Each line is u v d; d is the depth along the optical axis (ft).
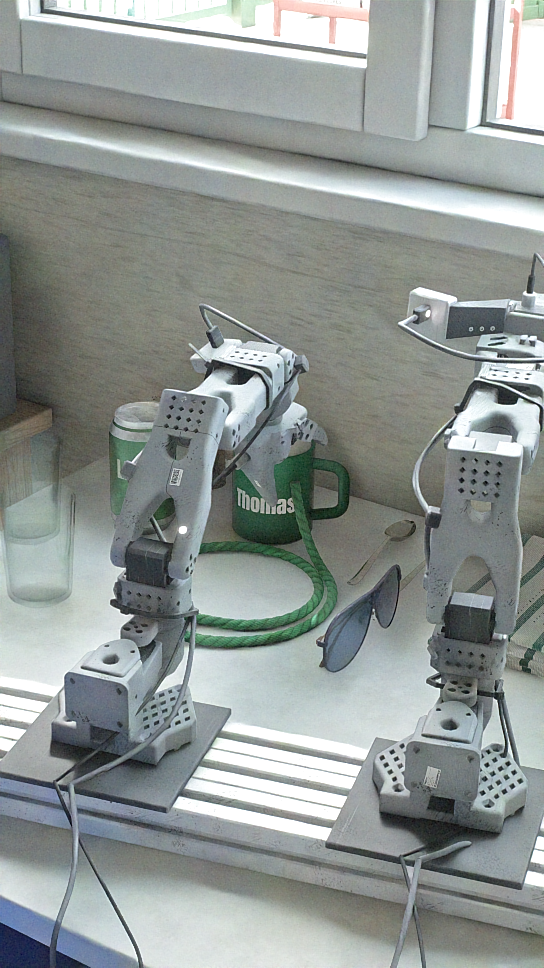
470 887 3.649
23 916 3.704
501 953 3.592
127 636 4.019
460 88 4.960
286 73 5.192
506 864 3.630
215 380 4.423
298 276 5.514
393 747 3.932
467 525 3.723
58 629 4.815
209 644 4.732
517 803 3.792
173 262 5.788
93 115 5.770
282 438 4.697
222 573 5.152
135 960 3.547
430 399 5.395
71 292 6.103
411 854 3.603
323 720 4.410
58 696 4.112
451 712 3.749
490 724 4.411
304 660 4.688
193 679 4.583
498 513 3.691
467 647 3.839
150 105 5.618
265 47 5.293
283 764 3.991
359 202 4.928
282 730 4.362
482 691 3.860
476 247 4.766
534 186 4.938
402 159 5.153
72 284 6.087
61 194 5.964
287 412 4.760
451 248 5.156
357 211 4.943
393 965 3.401
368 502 5.643
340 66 5.079
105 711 3.889
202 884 3.781
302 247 5.465
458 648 3.846
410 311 4.311
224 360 4.456
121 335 6.041
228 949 3.583
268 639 4.746
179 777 3.899
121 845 3.904
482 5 4.876
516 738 4.353
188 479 4.066
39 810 3.951
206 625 4.856
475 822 3.731
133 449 5.225
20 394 6.438
